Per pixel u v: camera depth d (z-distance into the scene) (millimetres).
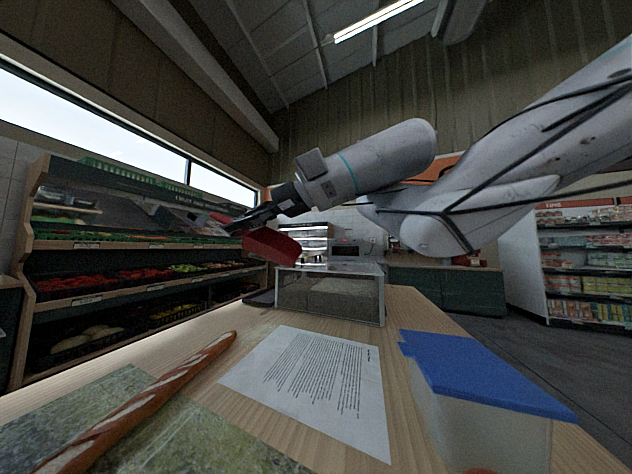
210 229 2256
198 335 344
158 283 1264
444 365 159
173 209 1772
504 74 2224
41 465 128
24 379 780
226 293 2212
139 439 157
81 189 1199
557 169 113
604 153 106
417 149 180
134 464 139
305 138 3407
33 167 1022
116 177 1197
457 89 2423
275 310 482
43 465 128
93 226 1319
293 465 139
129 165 1541
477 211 114
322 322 406
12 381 753
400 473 135
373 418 177
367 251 2658
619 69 100
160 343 315
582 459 144
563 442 156
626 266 1470
